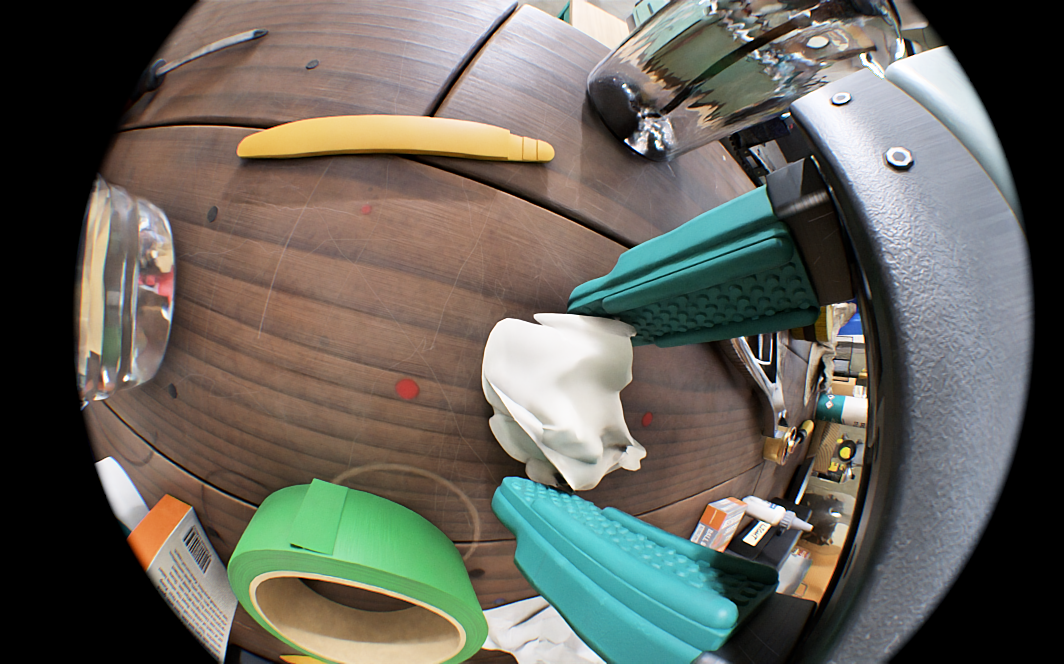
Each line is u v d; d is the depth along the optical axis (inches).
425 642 2.00
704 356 5.98
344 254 2.69
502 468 3.71
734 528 6.82
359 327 2.82
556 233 4.04
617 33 14.74
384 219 2.90
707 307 2.23
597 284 3.04
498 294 3.66
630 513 5.08
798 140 53.83
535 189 3.85
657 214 5.10
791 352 10.28
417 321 3.17
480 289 3.54
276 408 2.21
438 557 2.45
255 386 2.06
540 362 3.24
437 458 3.27
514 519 2.07
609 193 4.51
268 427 2.11
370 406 2.87
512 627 3.42
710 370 6.15
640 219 4.87
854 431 25.03
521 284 3.81
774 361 7.33
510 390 3.35
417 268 3.15
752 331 2.11
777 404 7.54
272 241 2.16
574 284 4.21
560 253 4.08
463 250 3.41
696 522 6.74
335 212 2.58
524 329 3.51
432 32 2.77
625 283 2.59
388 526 2.34
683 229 2.14
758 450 8.81
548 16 3.80
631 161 4.78
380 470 2.88
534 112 3.79
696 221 2.02
